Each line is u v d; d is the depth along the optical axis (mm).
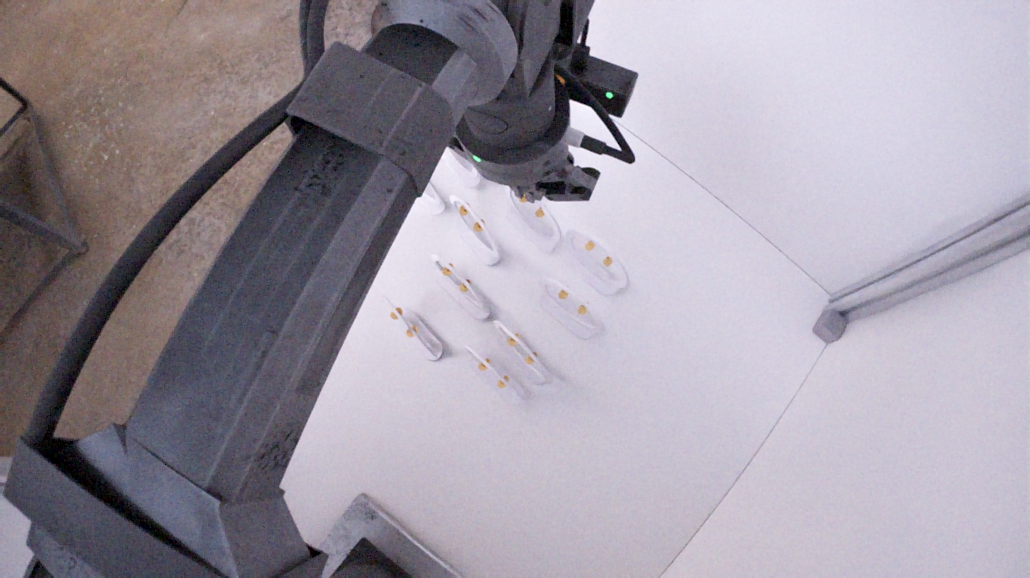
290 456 131
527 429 521
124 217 1609
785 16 336
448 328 555
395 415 527
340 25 1839
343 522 478
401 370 542
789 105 404
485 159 292
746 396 525
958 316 316
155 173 1660
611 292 555
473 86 161
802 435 439
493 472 508
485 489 503
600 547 482
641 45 486
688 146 562
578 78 334
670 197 597
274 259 122
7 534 318
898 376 350
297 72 1771
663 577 462
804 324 547
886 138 345
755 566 341
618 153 287
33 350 1457
